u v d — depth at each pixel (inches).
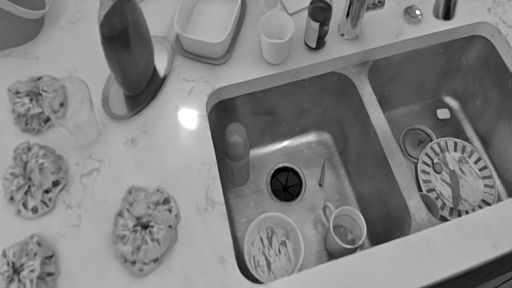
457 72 42.16
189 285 25.51
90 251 26.42
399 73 39.57
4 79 32.98
